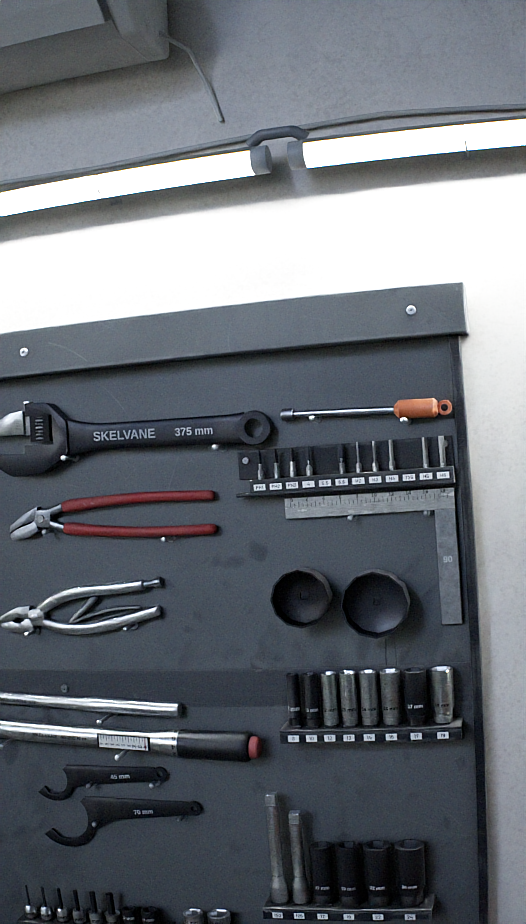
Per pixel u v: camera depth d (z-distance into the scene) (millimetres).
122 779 1294
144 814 1289
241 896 1271
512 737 1208
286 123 1241
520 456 1194
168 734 1250
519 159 1179
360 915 1187
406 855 1175
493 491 1203
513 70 1175
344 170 1227
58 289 1317
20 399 1311
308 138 1235
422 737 1170
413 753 1214
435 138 1140
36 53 1199
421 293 1161
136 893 1305
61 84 1307
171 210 1278
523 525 1196
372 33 1211
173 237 1279
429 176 1204
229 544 1255
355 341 1182
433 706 1174
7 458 1292
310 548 1232
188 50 1231
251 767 1260
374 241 1223
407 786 1217
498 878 1217
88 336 1254
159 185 1225
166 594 1276
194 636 1270
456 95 1192
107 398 1283
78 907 1300
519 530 1198
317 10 1225
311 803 1245
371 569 1217
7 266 1333
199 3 1260
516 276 1186
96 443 1268
